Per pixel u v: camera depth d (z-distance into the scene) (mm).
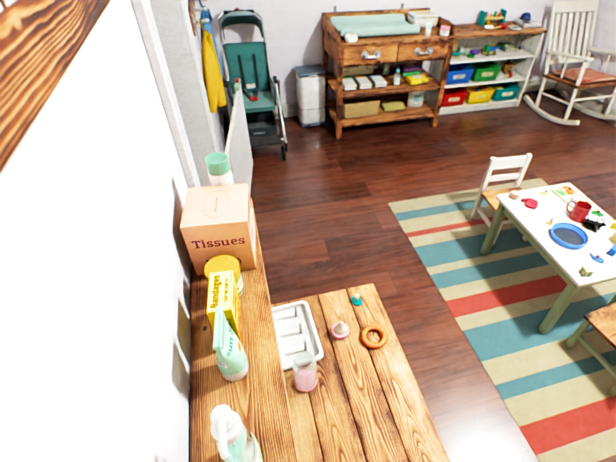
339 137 3645
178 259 673
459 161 3433
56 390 242
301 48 3552
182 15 1552
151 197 562
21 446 202
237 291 653
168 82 807
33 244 245
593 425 1801
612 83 3718
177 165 831
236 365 560
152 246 521
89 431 273
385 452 955
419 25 3447
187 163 876
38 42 261
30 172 256
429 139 3703
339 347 1162
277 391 580
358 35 3170
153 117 672
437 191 3098
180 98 1759
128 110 521
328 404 1037
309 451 952
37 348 230
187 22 1575
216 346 496
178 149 848
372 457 946
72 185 314
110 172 409
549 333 2157
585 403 1875
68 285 280
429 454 955
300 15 3364
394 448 963
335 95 3753
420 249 2610
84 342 289
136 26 663
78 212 317
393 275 2438
